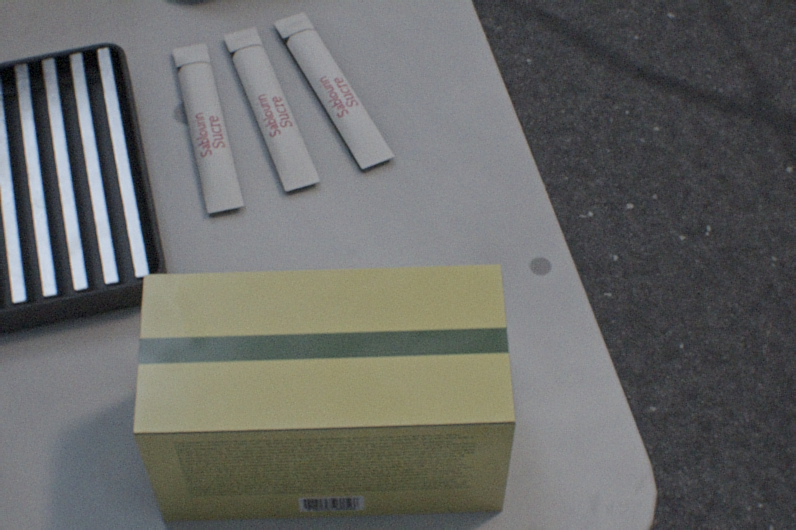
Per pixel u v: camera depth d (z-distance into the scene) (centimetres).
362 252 61.3
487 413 48.6
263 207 62.6
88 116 63.2
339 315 50.7
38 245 59.3
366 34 68.4
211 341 50.1
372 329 50.4
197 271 60.7
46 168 63.4
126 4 69.5
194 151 64.4
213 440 48.7
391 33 68.4
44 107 65.4
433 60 67.5
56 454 55.9
